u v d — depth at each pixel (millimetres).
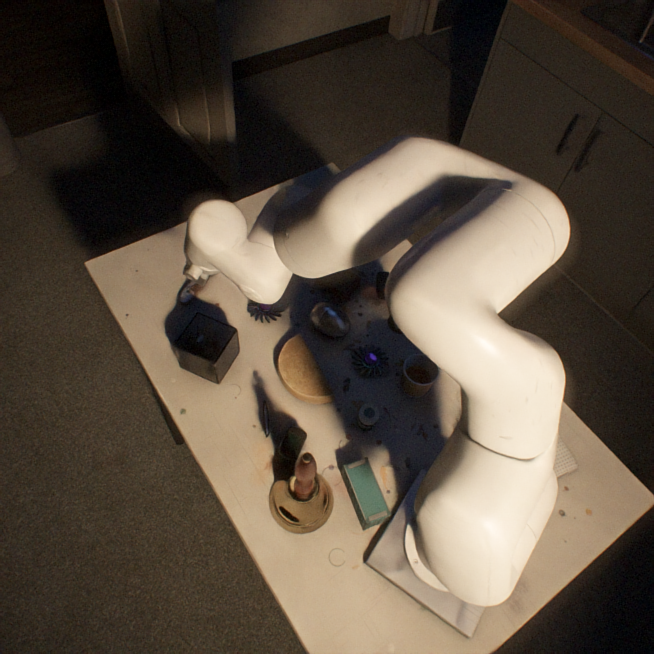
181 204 2425
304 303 1083
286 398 968
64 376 1933
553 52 1893
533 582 834
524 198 435
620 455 1937
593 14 1805
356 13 3100
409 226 493
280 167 2605
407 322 406
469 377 407
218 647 1526
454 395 998
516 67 2041
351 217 464
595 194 2002
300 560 825
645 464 1926
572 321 2243
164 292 1071
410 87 3040
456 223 427
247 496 870
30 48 2959
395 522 851
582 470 939
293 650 1536
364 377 1004
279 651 1532
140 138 2638
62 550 1629
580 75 1849
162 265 1106
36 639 1503
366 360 1001
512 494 467
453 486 470
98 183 2454
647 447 1962
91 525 1673
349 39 3202
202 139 2208
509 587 524
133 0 2071
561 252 455
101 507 1704
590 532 882
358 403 974
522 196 436
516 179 450
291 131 2755
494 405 434
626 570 1725
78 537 1652
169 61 2092
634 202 1890
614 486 928
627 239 1975
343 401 974
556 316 2251
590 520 893
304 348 993
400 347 1045
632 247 1973
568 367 2120
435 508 476
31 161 2496
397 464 919
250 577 1629
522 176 451
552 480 591
